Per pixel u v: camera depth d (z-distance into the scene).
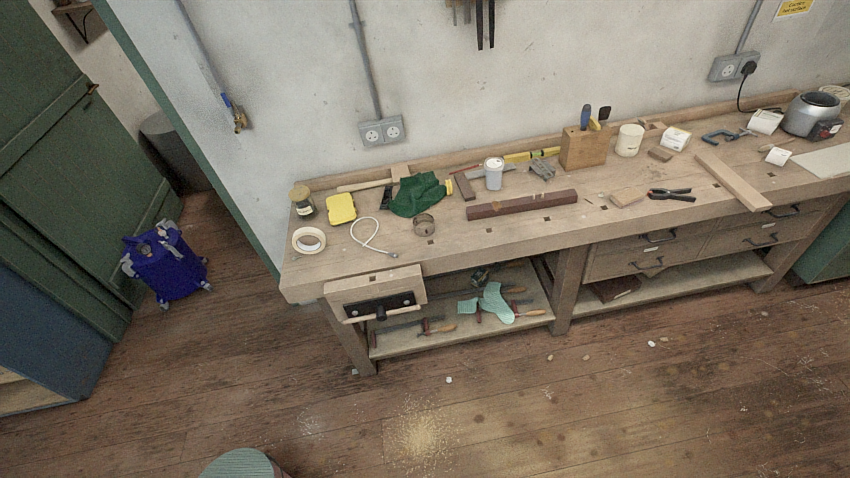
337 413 1.863
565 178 1.529
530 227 1.368
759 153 1.513
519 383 1.872
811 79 1.800
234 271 2.567
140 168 2.679
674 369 1.844
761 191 1.373
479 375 1.919
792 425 1.636
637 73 1.628
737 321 1.975
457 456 1.685
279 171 1.665
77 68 2.306
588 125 1.486
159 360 2.163
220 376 2.058
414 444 1.734
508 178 1.565
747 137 1.588
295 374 2.023
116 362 2.182
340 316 1.361
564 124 1.743
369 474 1.672
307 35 1.319
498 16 1.379
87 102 2.331
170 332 2.285
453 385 1.899
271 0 1.232
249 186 1.691
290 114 1.499
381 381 1.950
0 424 2.000
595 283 1.931
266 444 1.801
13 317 1.754
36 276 1.862
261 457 1.450
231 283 2.498
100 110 2.421
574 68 1.565
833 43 1.686
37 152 1.952
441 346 1.932
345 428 1.812
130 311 2.391
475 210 1.401
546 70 1.551
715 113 1.786
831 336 1.875
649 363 1.875
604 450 1.644
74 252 2.049
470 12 1.312
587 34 1.478
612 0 1.407
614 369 1.873
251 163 1.616
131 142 2.641
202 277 2.429
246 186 1.689
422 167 1.720
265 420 1.875
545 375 1.886
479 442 1.714
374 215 1.495
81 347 2.055
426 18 1.344
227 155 1.573
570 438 1.688
